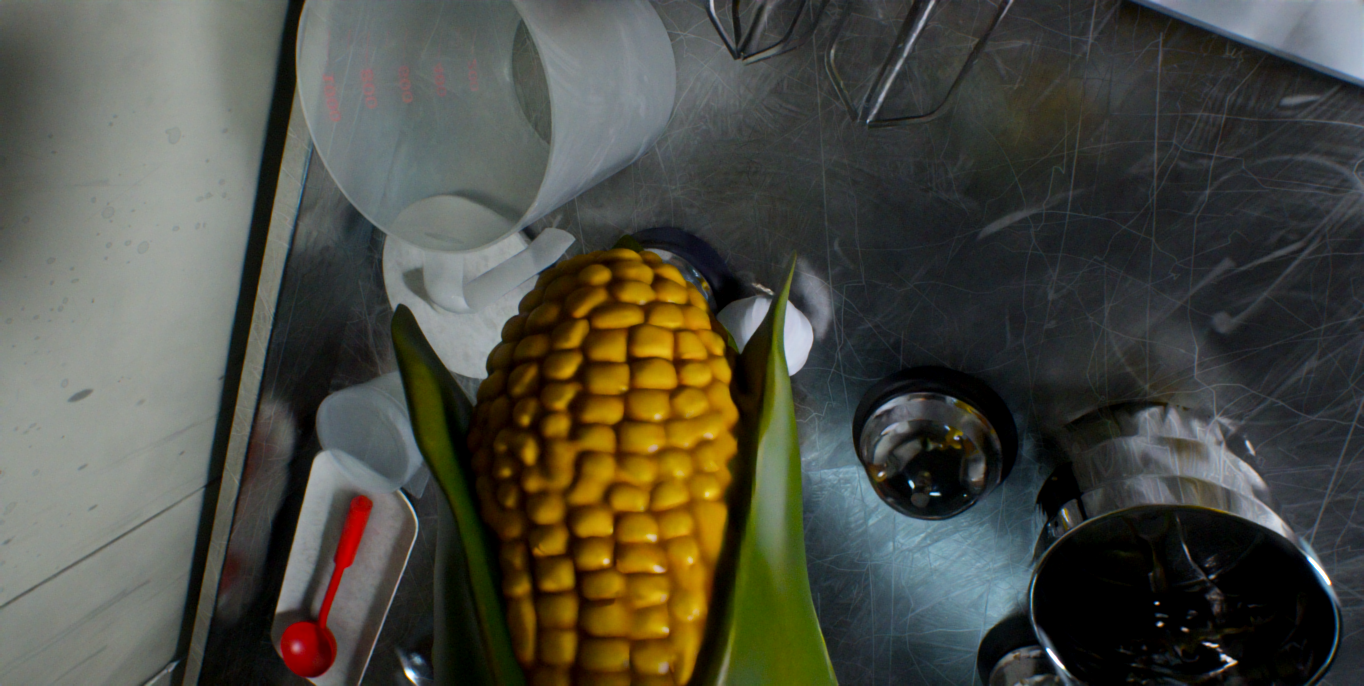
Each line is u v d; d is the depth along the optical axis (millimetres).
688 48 381
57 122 322
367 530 622
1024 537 421
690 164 405
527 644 88
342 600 674
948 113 351
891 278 391
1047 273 363
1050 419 390
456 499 95
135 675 664
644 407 94
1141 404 368
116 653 615
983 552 433
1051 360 378
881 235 384
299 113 395
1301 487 360
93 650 584
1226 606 361
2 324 356
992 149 350
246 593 659
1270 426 354
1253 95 309
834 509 458
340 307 519
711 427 97
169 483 540
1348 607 374
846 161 376
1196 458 322
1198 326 349
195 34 352
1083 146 337
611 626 87
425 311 497
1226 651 342
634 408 94
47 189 335
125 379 443
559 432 94
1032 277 366
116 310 407
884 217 380
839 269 398
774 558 96
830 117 370
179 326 456
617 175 422
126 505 513
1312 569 282
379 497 600
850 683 507
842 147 374
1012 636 440
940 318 390
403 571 631
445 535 96
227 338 501
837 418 433
